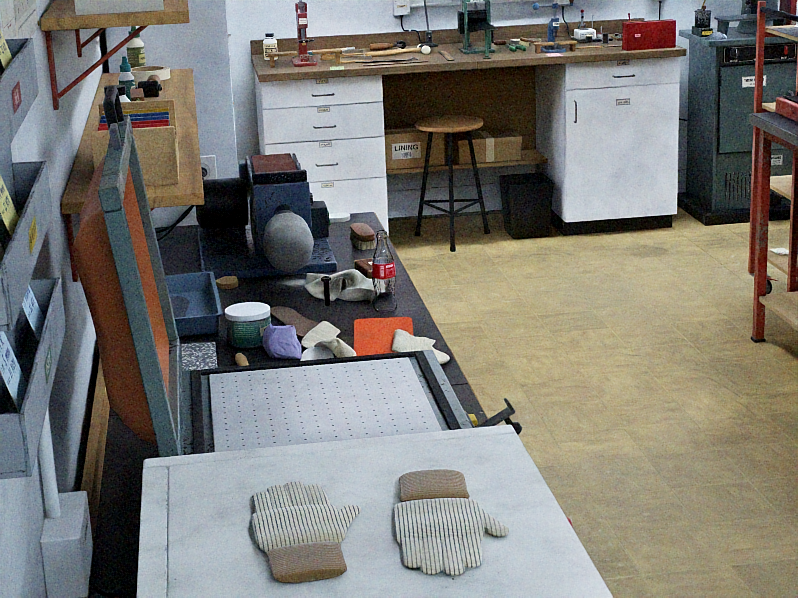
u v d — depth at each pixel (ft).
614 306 19.381
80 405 8.090
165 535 5.134
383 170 21.918
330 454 5.757
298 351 9.362
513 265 21.404
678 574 12.358
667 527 13.195
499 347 18.001
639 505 13.645
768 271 20.634
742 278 20.362
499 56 21.841
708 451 14.767
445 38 23.382
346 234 12.291
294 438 6.893
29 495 5.686
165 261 11.701
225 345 9.677
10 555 5.069
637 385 16.594
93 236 6.040
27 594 5.409
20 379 4.504
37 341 5.245
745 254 21.497
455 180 24.231
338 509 5.280
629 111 22.224
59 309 5.283
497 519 5.154
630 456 14.720
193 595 4.714
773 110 18.390
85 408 8.378
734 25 24.166
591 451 14.875
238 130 23.443
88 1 7.604
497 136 23.397
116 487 7.586
